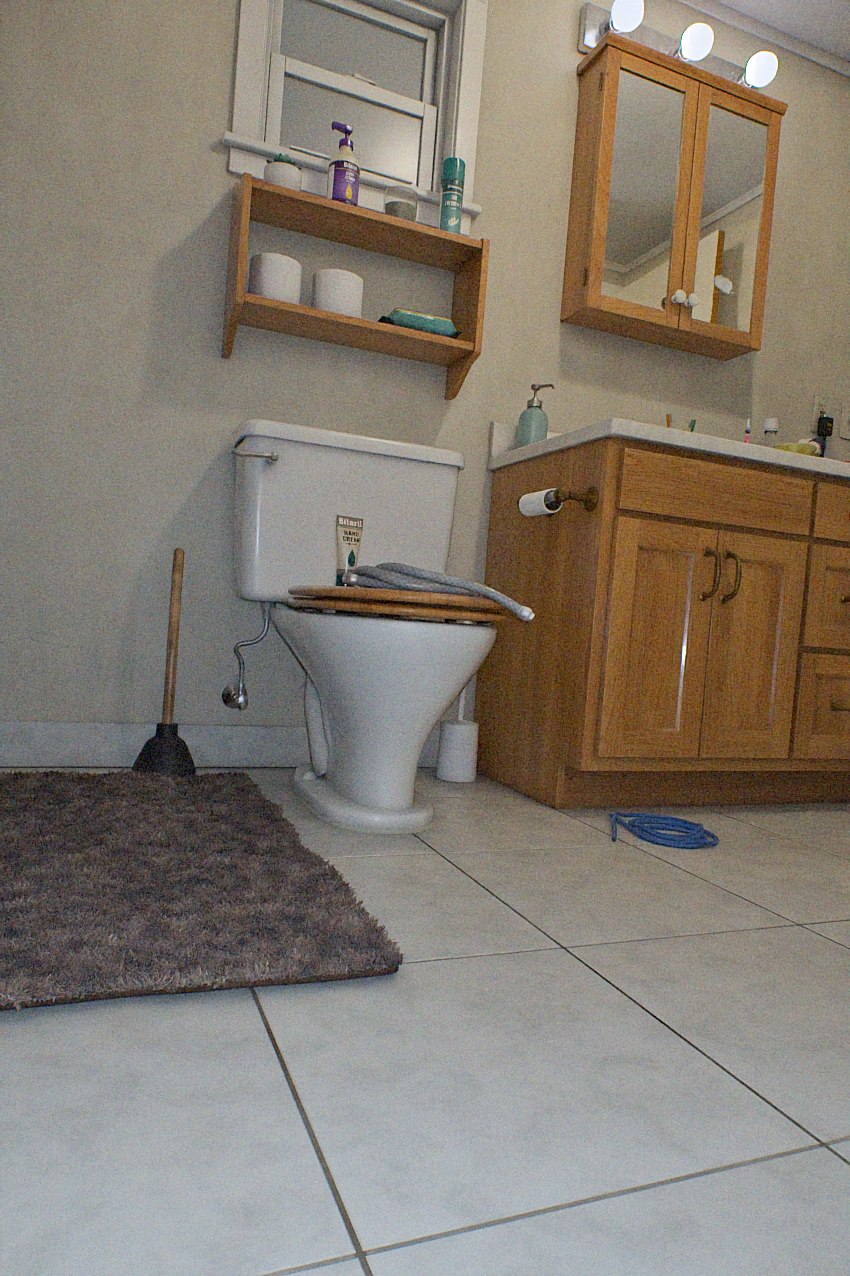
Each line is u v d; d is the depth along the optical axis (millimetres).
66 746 1805
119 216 1790
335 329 1879
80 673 1815
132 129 1790
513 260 2154
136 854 1200
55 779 1593
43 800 1465
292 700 2000
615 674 1691
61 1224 513
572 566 1771
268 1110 645
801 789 2047
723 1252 533
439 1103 672
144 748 1775
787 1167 625
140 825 1341
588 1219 553
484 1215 550
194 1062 703
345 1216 541
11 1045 708
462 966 939
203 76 1839
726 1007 887
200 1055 715
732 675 1816
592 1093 703
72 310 1766
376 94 2054
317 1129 626
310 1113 645
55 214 1743
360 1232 526
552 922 1099
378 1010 820
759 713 1847
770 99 2255
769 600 1839
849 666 1942
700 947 1052
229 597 1928
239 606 1938
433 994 864
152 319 1828
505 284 2150
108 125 1772
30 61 1709
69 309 1764
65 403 1772
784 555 1845
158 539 1860
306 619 1463
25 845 1192
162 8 1798
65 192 1748
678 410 2382
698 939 1079
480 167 2104
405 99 2083
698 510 1747
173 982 803
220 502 1907
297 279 1819
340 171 1850
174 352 1850
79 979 787
